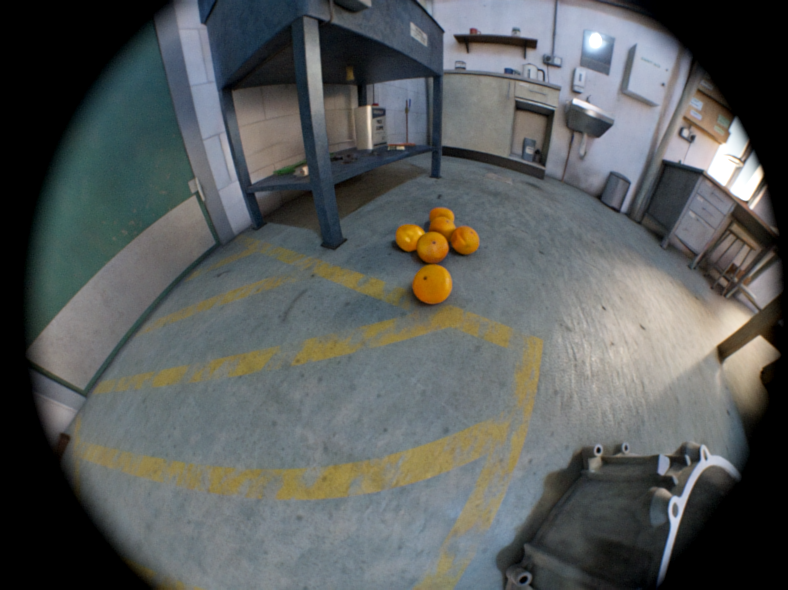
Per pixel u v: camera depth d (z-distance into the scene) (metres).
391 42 0.285
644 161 0.776
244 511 0.136
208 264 0.558
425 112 1.569
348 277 0.463
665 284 0.465
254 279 0.475
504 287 0.436
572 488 0.148
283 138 0.662
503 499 0.170
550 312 0.384
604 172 1.165
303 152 0.803
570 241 0.609
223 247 0.632
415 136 1.629
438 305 0.404
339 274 0.471
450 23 0.752
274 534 0.124
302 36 0.142
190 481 0.136
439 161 0.958
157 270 0.388
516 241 0.573
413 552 0.128
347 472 0.209
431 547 0.132
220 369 0.297
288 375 0.305
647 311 0.365
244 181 0.544
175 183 0.345
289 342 0.349
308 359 0.327
